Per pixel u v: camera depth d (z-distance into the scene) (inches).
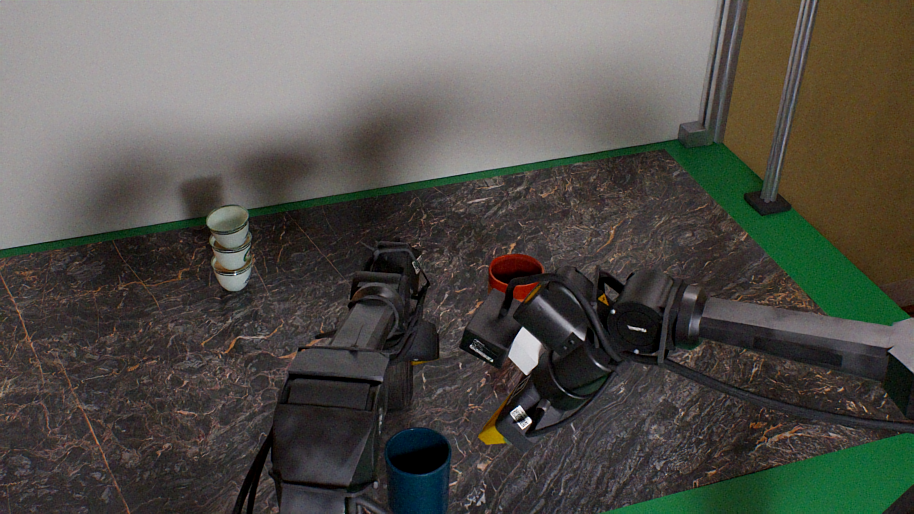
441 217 71.90
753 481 52.91
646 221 71.81
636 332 36.66
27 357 59.73
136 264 67.07
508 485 52.41
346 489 32.38
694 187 75.45
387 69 70.06
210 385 58.03
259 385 58.08
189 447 54.23
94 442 54.44
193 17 63.96
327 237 69.79
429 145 74.39
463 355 60.33
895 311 64.23
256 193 72.06
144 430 55.18
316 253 68.29
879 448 54.87
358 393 33.67
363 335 37.92
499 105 74.41
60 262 67.15
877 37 94.24
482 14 70.06
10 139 64.50
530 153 77.56
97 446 54.21
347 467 32.56
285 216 71.76
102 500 51.30
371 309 41.07
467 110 73.80
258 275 66.29
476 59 71.79
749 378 59.04
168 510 50.85
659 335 36.30
